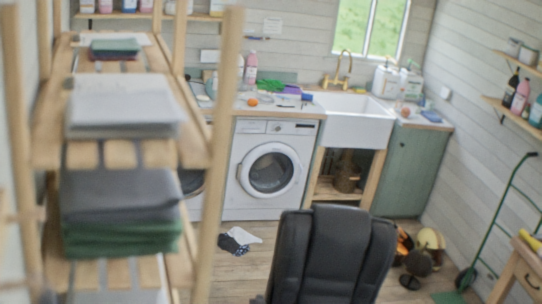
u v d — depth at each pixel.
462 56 3.015
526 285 1.969
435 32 3.290
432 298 2.980
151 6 3.074
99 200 1.234
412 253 2.982
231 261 3.254
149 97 1.165
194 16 3.071
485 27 2.707
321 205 1.859
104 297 1.455
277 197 3.530
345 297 1.943
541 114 2.215
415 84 3.468
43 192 1.582
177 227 1.242
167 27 3.268
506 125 2.655
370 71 3.560
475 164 3.017
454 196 3.285
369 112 3.540
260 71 3.499
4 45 0.822
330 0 3.203
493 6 2.580
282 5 3.217
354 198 3.704
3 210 0.784
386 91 3.495
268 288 2.000
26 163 0.969
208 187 1.052
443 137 3.270
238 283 3.077
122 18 3.202
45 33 1.354
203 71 3.428
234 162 3.326
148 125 1.078
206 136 1.106
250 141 3.239
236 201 3.519
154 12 1.881
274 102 3.181
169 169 1.353
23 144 0.943
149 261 1.271
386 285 3.090
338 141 3.293
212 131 0.997
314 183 3.508
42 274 1.238
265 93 3.320
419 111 3.223
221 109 0.938
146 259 1.277
